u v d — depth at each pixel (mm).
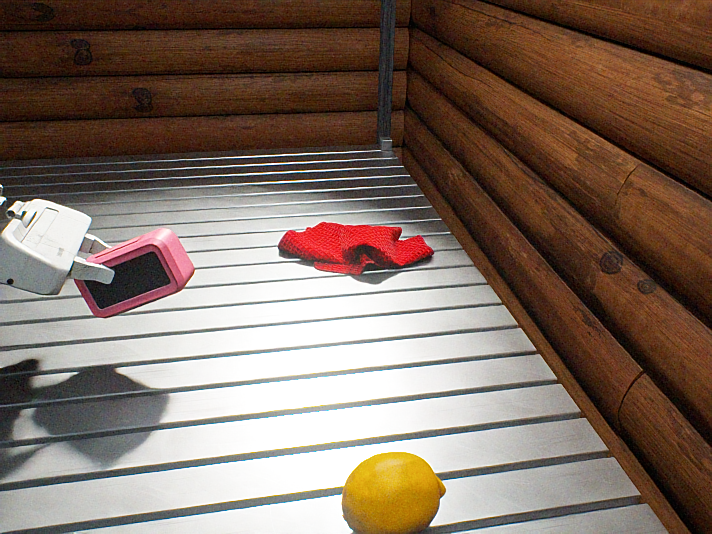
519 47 1284
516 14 1351
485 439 650
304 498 590
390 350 785
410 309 870
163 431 654
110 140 2199
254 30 2107
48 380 725
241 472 606
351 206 1190
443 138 1902
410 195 1243
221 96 2177
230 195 1234
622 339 1041
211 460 624
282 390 714
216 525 552
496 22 1420
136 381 725
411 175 2292
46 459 618
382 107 1467
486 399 705
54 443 637
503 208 1527
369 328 827
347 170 1367
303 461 620
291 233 1005
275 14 2072
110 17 2001
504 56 1362
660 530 553
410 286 926
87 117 2159
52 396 700
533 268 1309
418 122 2210
